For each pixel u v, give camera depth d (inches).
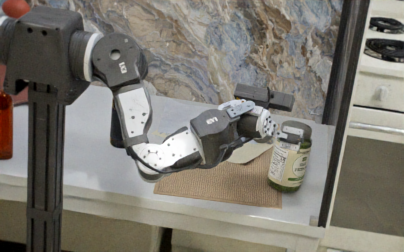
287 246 74.46
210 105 94.91
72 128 85.37
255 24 90.55
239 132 62.63
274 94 64.34
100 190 74.47
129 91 61.49
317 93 92.81
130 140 60.10
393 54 103.29
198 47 92.63
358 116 102.64
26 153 79.25
